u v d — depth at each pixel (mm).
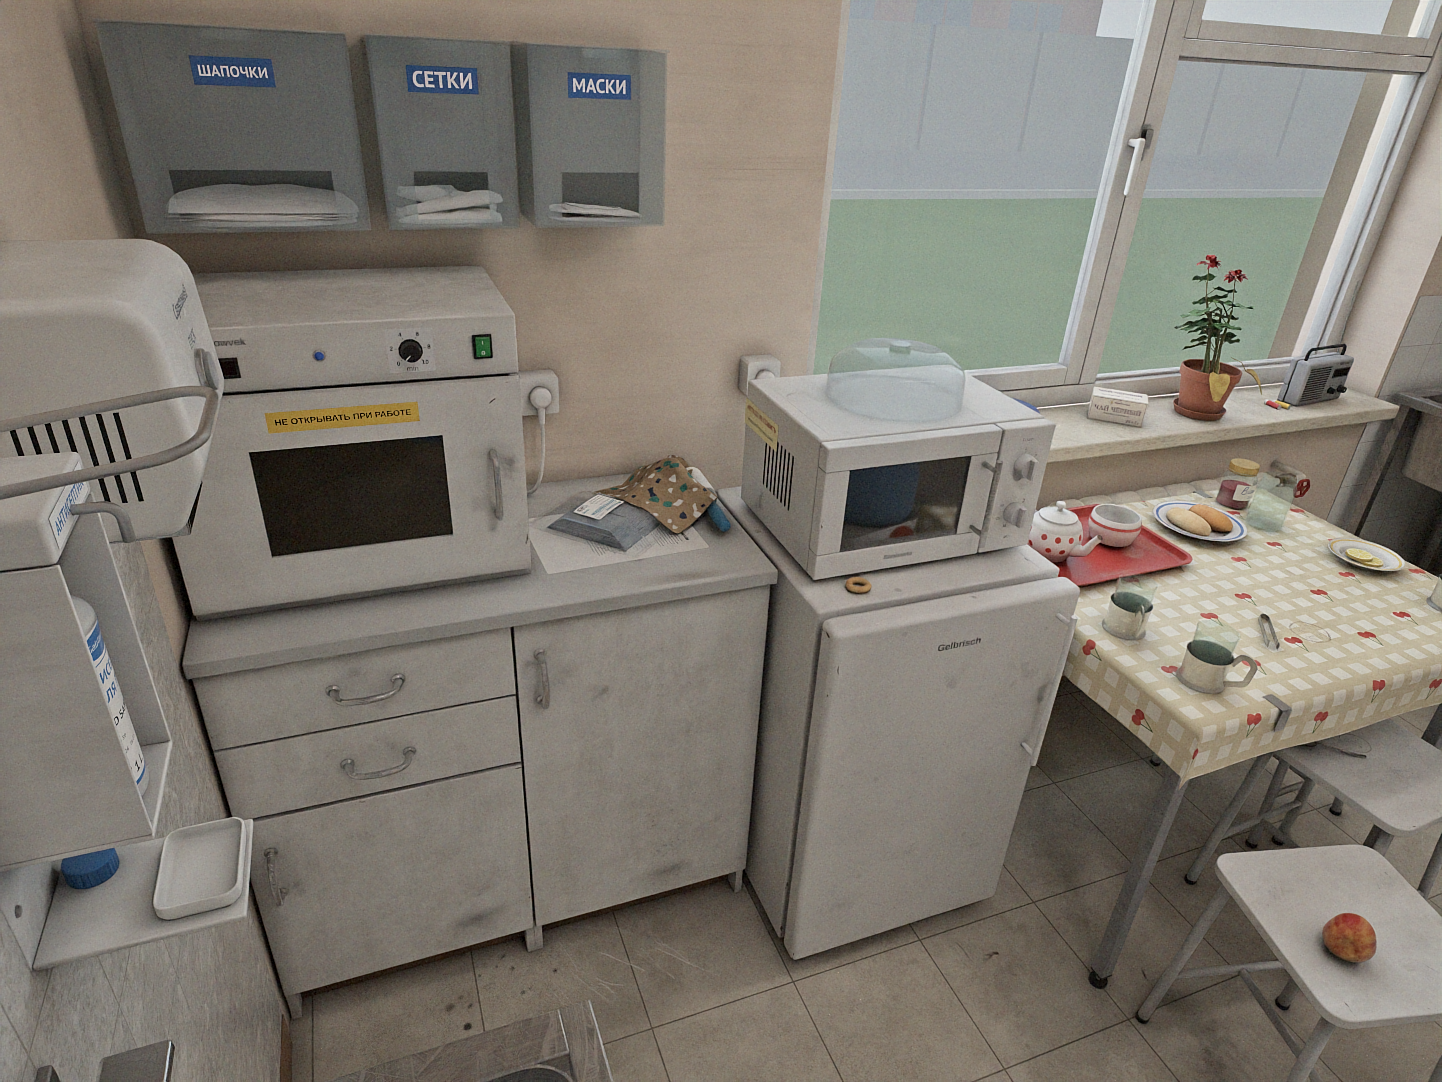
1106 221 2270
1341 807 2352
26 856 647
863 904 1849
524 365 1730
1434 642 1730
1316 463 2772
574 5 1479
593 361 1776
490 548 1476
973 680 1641
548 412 1744
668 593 1536
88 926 725
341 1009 1757
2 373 701
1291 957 1431
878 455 1490
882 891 1852
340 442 1309
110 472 541
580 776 1687
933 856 1859
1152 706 1551
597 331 1751
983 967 1914
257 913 1581
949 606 1553
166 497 787
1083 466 2410
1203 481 2466
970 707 1674
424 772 1552
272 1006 1576
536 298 1679
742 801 1884
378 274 1491
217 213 1329
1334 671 1628
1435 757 1872
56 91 1108
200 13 1312
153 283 795
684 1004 1804
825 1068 1707
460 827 1639
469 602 1459
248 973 1429
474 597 1473
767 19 1597
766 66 1634
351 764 1482
